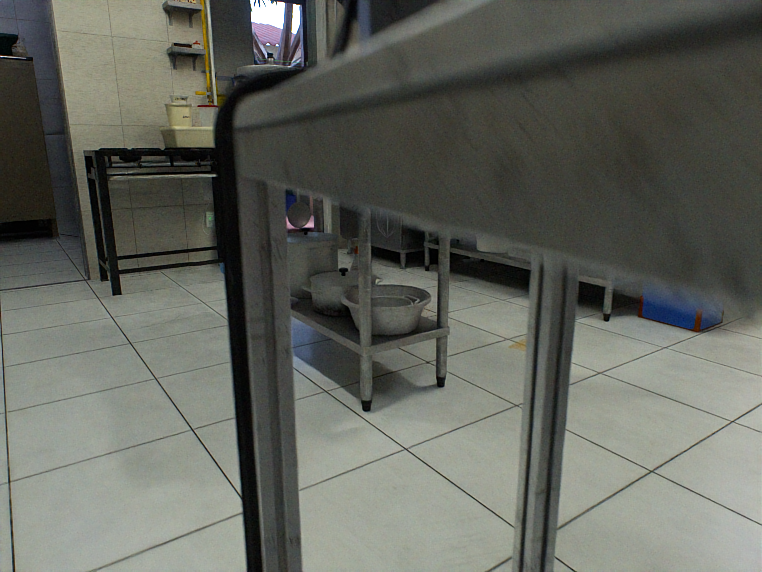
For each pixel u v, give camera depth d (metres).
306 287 1.993
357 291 1.902
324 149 0.230
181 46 3.372
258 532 0.304
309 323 1.929
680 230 0.077
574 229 0.096
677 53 0.075
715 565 1.077
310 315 1.962
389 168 0.169
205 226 3.802
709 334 2.409
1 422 1.650
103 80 3.276
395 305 1.896
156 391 1.858
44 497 1.294
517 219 0.111
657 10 0.075
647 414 1.688
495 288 3.210
